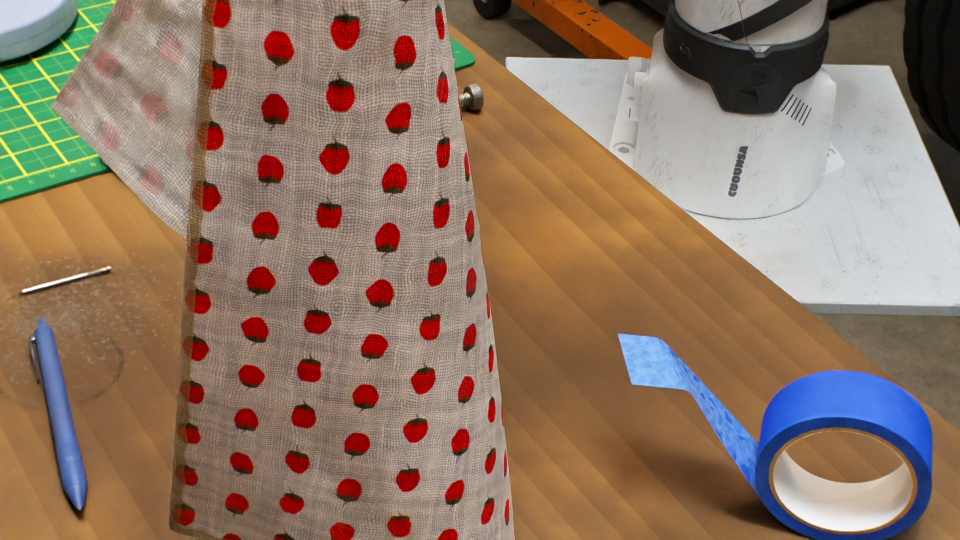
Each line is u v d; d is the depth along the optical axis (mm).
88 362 805
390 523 608
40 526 715
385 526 609
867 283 1136
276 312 559
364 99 515
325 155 524
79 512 723
